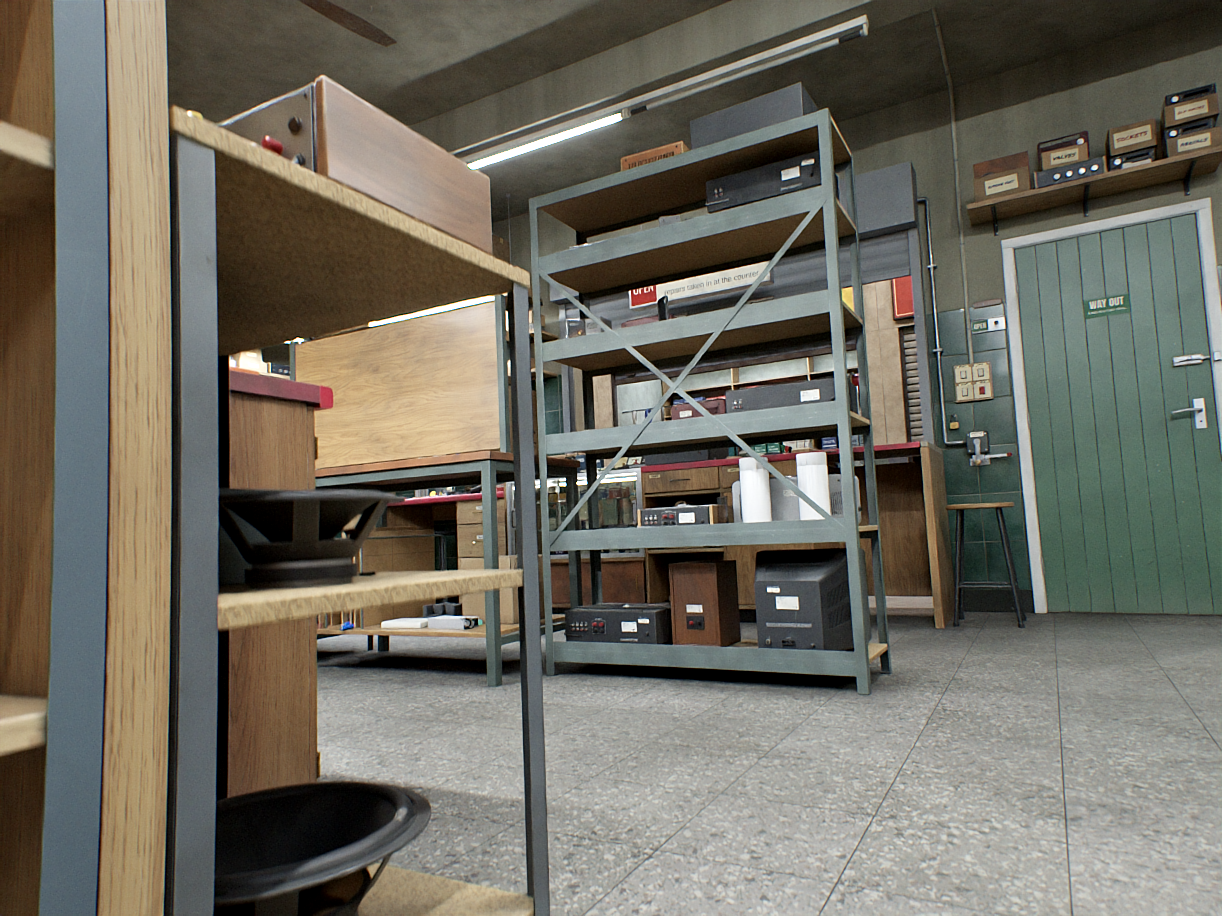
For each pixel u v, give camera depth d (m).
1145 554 4.102
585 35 4.008
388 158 0.781
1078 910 1.098
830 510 2.726
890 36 4.153
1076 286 4.313
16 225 0.584
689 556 5.149
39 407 0.557
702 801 1.563
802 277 4.969
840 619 2.618
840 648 2.599
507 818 1.520
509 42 4.037
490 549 2.884
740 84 4.509
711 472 4.469
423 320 3.241
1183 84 4.146
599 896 1.182
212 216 0.595
